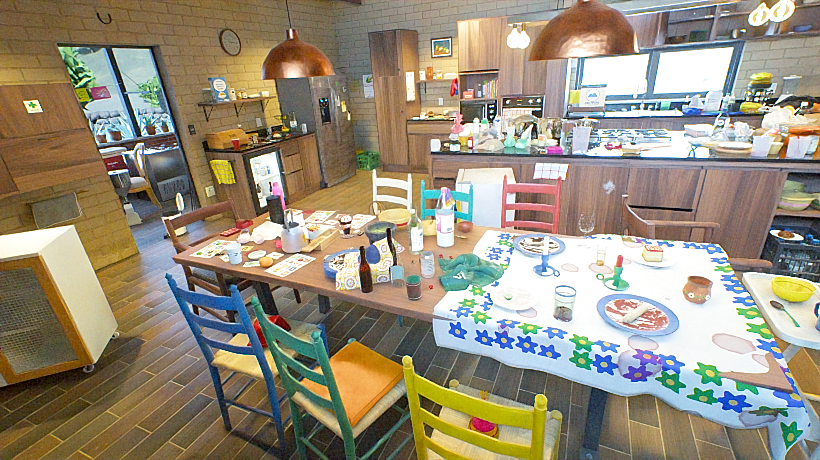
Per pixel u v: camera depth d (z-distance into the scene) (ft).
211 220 16.654
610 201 10.841
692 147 10.467
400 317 8.884
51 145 10.778
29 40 10.923
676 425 6.237
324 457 5.356
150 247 14.491
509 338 4.824
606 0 17.000
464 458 3.764
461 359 7.892
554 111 17.640
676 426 6.221
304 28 20.499
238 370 5.965
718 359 4.125
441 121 20.065
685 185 9.953
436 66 21.131
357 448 6.203
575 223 11.480
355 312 9.680
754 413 3.977
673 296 5.231
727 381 3.906
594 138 12.697
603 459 5.786
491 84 18.488
